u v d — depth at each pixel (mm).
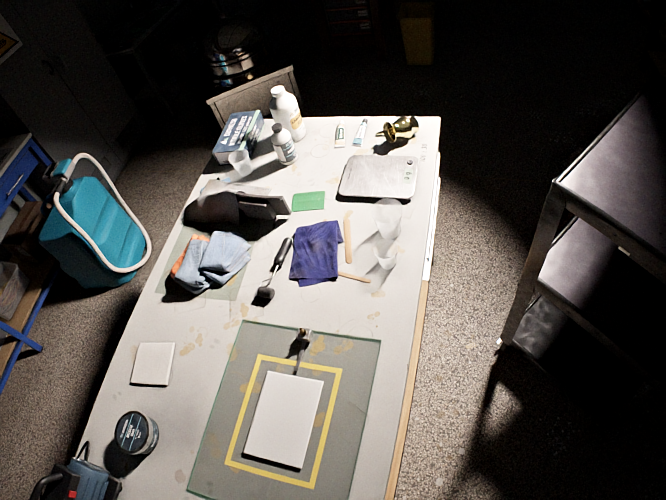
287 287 1075
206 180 1393
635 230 742
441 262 2004
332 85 3070
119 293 2322
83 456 896
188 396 950
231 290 1106
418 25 2712
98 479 766
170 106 3451
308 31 3724
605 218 773
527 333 1517
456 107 2643
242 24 2358
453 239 2064
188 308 1101
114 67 3343
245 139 1372
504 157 2308
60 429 1864
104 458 886
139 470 857
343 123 1388
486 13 3356
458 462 1471
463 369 1684
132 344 1069
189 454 864
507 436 1483
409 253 1058
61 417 1906
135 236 2418
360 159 1266
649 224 741
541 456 1402
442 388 1658
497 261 1940
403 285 1009
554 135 2333
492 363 1669
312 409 872
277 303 1054
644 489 1216
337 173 1276
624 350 950
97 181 2090
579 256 1146
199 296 1116
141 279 2347
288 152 1302
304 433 844
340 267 1077
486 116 2539
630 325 989
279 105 1283
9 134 2228
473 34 3163
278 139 1260
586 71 2642
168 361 1011
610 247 1136
